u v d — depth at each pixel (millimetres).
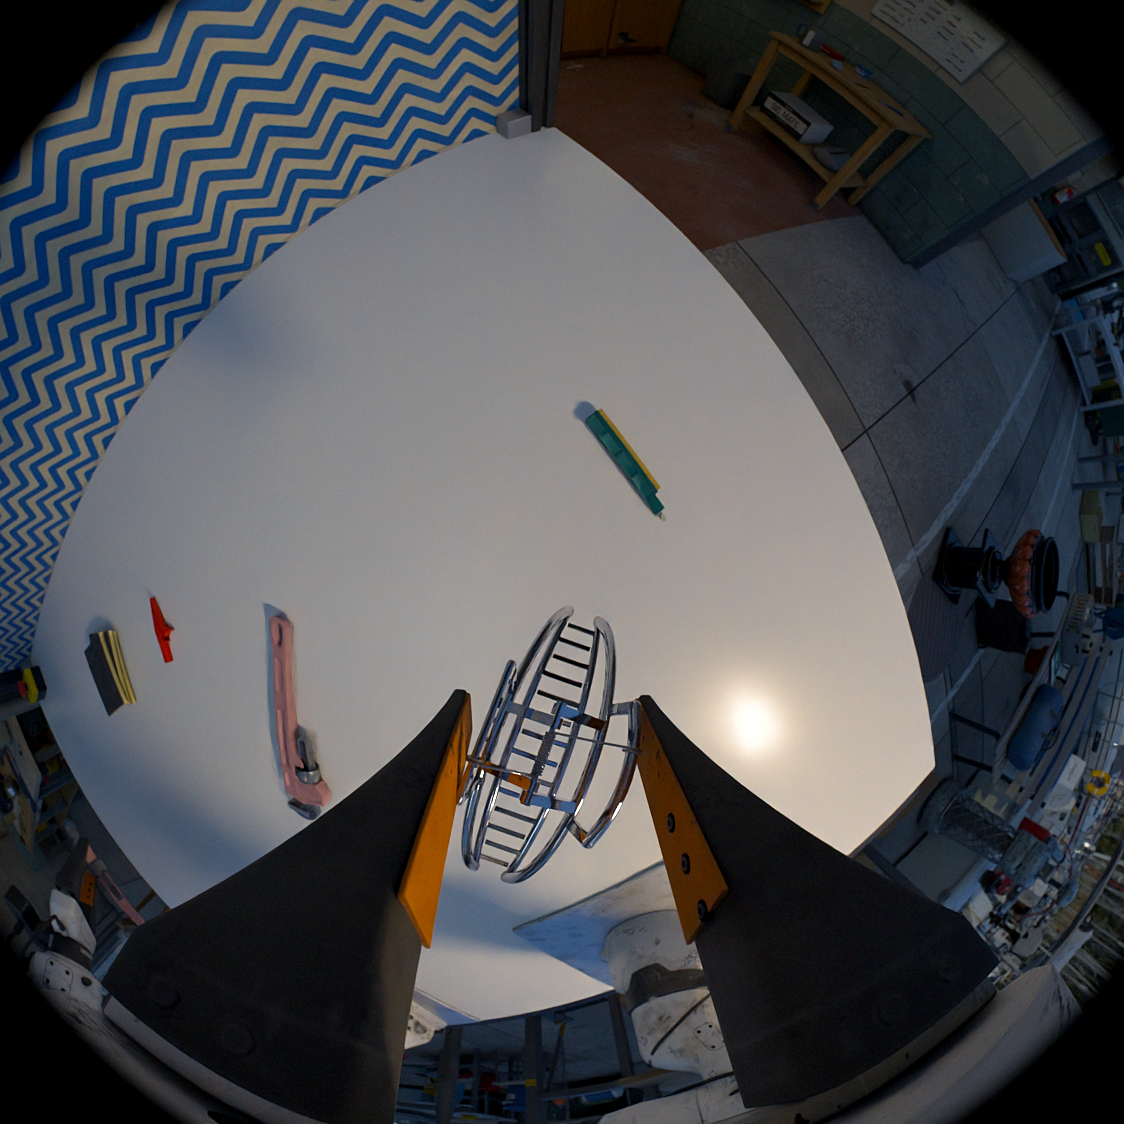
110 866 1106
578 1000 423
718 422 382
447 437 363
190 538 342
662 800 74
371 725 371
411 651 371
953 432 1414
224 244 252
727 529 388
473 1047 1441
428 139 302
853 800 427
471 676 376
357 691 368
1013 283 1486
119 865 1125
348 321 347
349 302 345
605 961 393
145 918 1148
